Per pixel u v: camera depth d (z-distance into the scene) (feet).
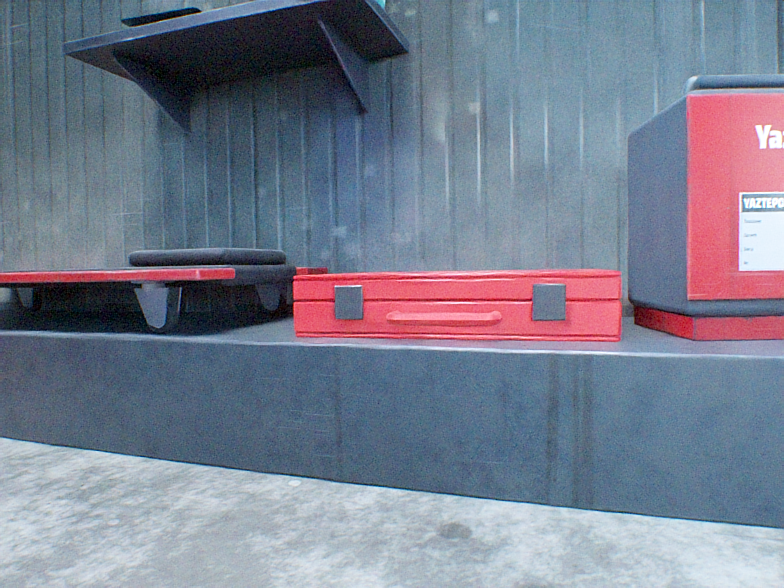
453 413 2.152
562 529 1.872
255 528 1.921
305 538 1.845
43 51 4.595
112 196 4.424
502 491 2.105
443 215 3.561
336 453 2.323
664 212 2.349
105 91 4.396
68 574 1.621
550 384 2.028
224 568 1.659
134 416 2.665
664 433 1.911
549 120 3.321
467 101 3.472
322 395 2.330
